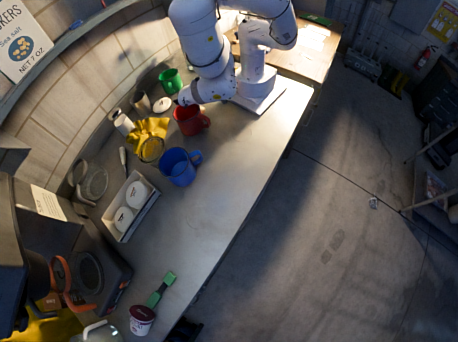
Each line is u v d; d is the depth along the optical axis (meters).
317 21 0.932
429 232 1.037
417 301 0.790
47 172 0.381
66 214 0.340
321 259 1.143
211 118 0.582
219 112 0.589
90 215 0.477
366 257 1.089
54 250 0.288
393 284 0.935
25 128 0.254
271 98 0.586
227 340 0.934
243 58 0.459
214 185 0.492
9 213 0.139
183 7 0.172
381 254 1.072
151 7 0.416
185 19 0.190
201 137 0.555
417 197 0.997
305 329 0.922
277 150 0.520
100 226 0.461
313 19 0.948
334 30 0.904
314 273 1.107
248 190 0.481
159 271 0.407
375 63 1.736
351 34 1.748
